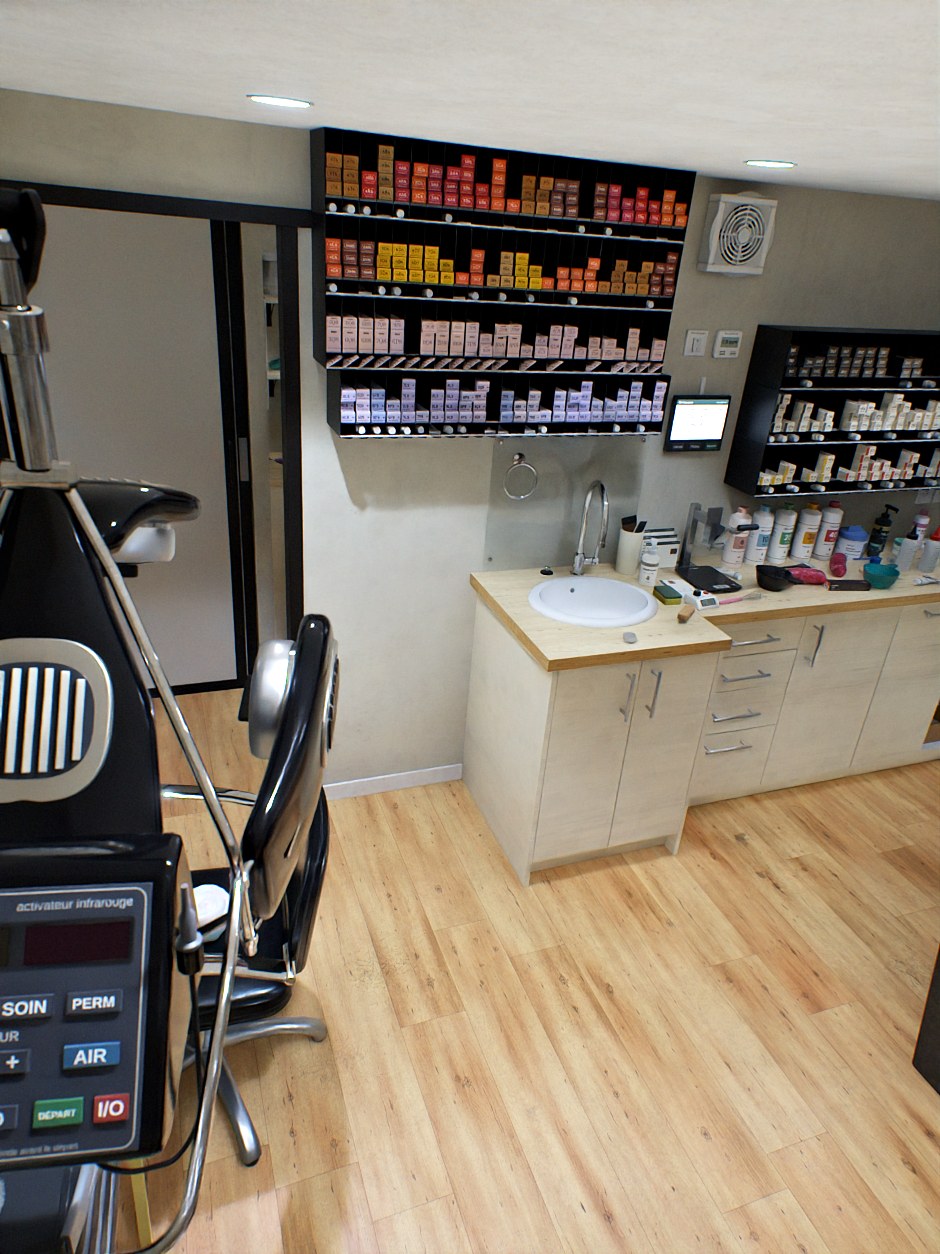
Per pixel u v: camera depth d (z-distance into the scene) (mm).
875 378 3075
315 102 1566
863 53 776
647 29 747
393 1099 2159
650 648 2563
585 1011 2442
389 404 2439
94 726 769
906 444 3313
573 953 2629
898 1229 1991
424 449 2723
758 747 3241
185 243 3040
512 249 2394
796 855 3137
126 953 712
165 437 3299
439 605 3001
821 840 3228
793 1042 2412
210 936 1975
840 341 2993
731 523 3182
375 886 2816
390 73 1129
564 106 1296
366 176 2150
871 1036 2454
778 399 2911
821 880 3026
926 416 3187
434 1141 2073
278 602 4049
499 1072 2249
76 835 751
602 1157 2073
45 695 762
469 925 2696
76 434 3184
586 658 2489
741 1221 1972
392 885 2826
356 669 2994
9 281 698
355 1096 2159
